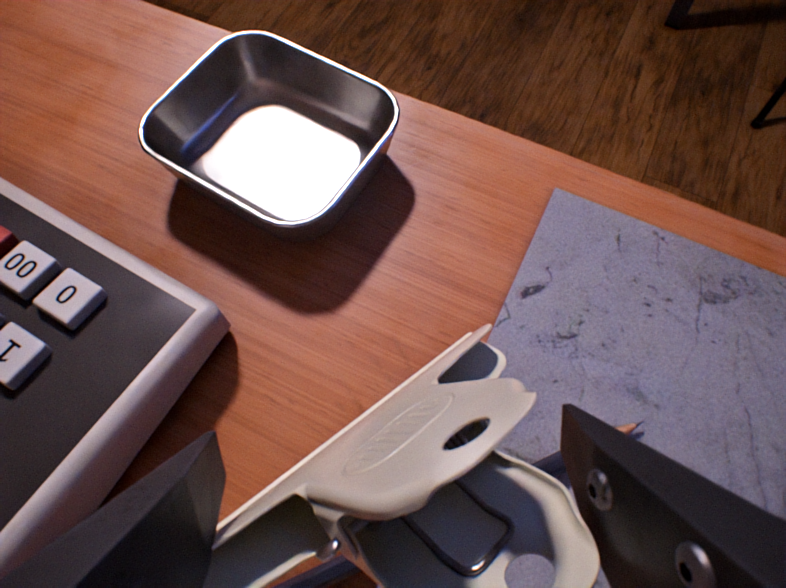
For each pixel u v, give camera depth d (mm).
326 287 237
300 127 268
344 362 223
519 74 1322
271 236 247
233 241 246
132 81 286
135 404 186
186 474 82
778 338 223
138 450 199
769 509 196
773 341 222
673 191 1183
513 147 266
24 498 166
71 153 267
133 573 68
